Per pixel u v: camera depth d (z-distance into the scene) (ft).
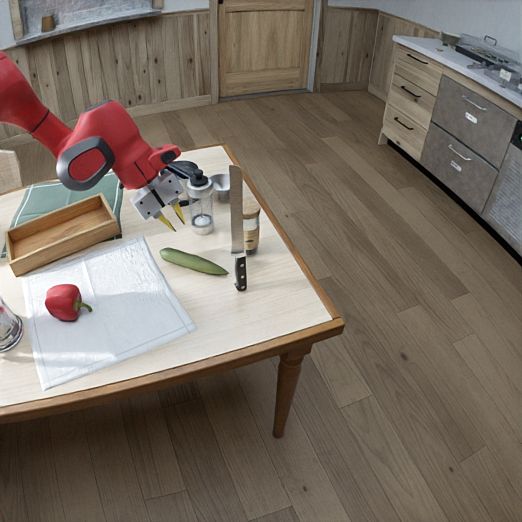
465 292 6.222
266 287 2.925
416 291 6.227
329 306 2.809
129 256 3.117
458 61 6.700
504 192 6.480
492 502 3.645
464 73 6.388
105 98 10.079
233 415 4.663
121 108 2.215
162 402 4.741
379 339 5.539
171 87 10.638
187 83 10.739
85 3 8.426
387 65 11.570
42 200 3.672
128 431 4.411
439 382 4.997
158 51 9.759
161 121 10.579
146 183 2.438
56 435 4.241
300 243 6.993
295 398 4.857
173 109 11.113
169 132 10.059
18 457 3.913
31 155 9.332
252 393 4.896
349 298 6.097
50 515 3.440
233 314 2.735
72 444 4.187
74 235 3.029
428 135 8.074
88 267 3.011
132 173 2.341
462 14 8.059
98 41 8.893
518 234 6.374
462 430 4.443
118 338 2.543
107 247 3.189
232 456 4.270
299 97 12.089
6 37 7.668
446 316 5.848
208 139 9.767
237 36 10.682
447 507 3.692
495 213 6.825
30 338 2.481
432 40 8.040
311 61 11.931
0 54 1.722
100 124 2.139
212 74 10.825
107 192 3.767
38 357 2.376
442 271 6.577
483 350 5.359
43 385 2.228
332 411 4.725
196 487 3.963
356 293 6.175
